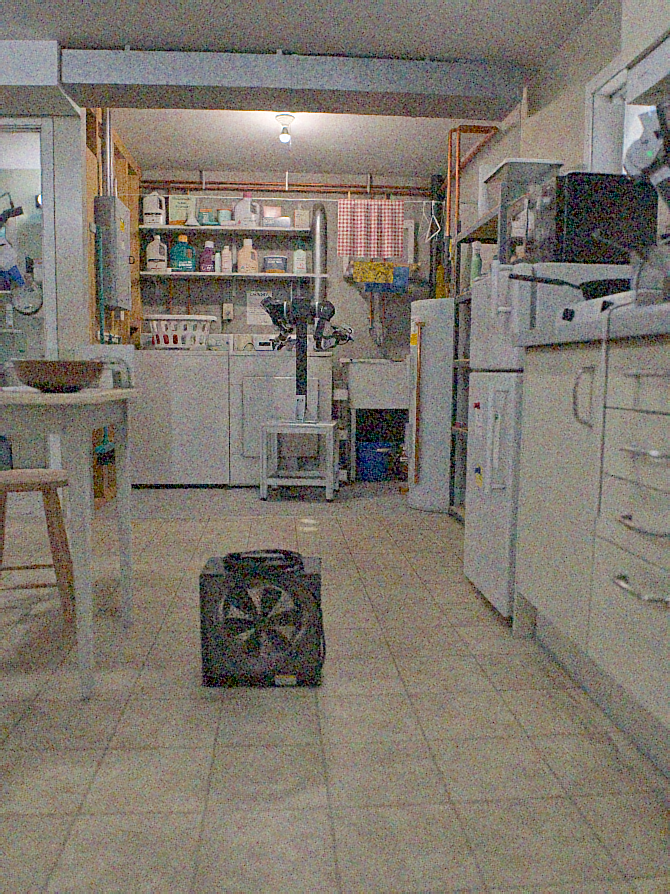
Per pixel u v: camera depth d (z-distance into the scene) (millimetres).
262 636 1928
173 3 2813
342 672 1879
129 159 4815
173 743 1505
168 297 5379
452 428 3853
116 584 2627
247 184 5297
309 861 1139
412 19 2940
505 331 2167
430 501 4035
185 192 5296
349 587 2624
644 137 1363
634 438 1404
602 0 2738
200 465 4736
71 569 2410
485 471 2381
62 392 1651
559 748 1494
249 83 3252
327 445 4267
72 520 1644
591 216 2080
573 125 3049
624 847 1169
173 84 3228
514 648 2048
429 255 5489
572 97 3053
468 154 4744
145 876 1096
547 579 1863
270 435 4721
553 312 2081
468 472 2594
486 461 2164
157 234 5306
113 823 1228
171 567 2864
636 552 1395
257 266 5234
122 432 2103
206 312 5414
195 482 4747
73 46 3191
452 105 3461
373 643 2083
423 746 1504
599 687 1693
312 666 1787
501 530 2210
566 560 1739
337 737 1540
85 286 3692
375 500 4396
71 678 1816
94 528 3547
